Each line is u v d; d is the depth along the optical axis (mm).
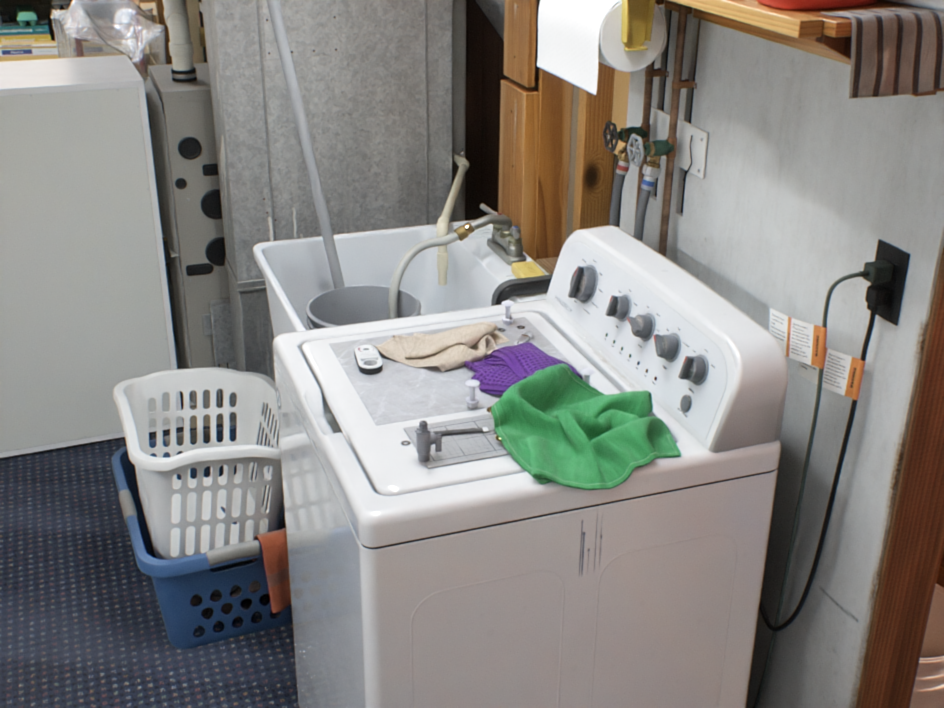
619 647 1902
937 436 1760
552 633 1839
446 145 3364
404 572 1689
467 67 4994
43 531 3215
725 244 2154
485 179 4968
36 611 2897
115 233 3406
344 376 2032
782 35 1868
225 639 2801
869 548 1870
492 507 1695
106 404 3609
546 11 2227
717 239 2179
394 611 1712
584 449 1770
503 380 1971
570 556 1786
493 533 1716
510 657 1829
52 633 2821
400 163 3338
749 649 2012
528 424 1838
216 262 3550
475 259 2716
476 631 1783
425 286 2962
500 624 1794
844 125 1782
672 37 2235
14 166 3227
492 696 1850
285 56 2502
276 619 2829
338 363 2080
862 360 1779
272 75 3113
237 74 3081
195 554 2742
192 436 3131
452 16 3381
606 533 1791
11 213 3274
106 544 3160
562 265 2320
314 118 3199
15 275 3347
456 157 3437
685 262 2306
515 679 1852
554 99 2927
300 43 3103
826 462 1948
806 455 1880
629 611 1876
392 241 2890
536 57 3023
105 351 3539
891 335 1745
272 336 3423
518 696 1869
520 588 1778
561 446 1805
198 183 3436
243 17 3027
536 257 3097
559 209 3061
